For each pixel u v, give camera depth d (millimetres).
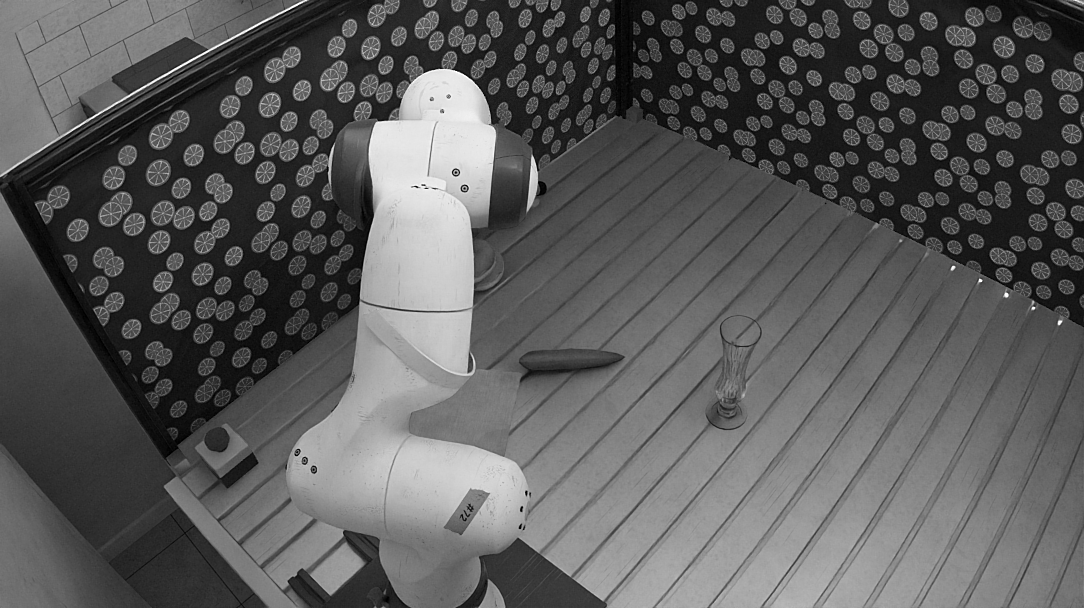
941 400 1313
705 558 1153
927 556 1121
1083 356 1351
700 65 1709
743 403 1340
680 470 1260
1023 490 1178
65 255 1023
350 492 791
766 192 1711
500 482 784
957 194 1453
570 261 1601
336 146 830
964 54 1282
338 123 1308
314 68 1219
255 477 1288
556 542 1200
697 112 1794
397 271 754
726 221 1653
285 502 1257
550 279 1574
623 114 1914
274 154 1237
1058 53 1156
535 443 1311
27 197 914
